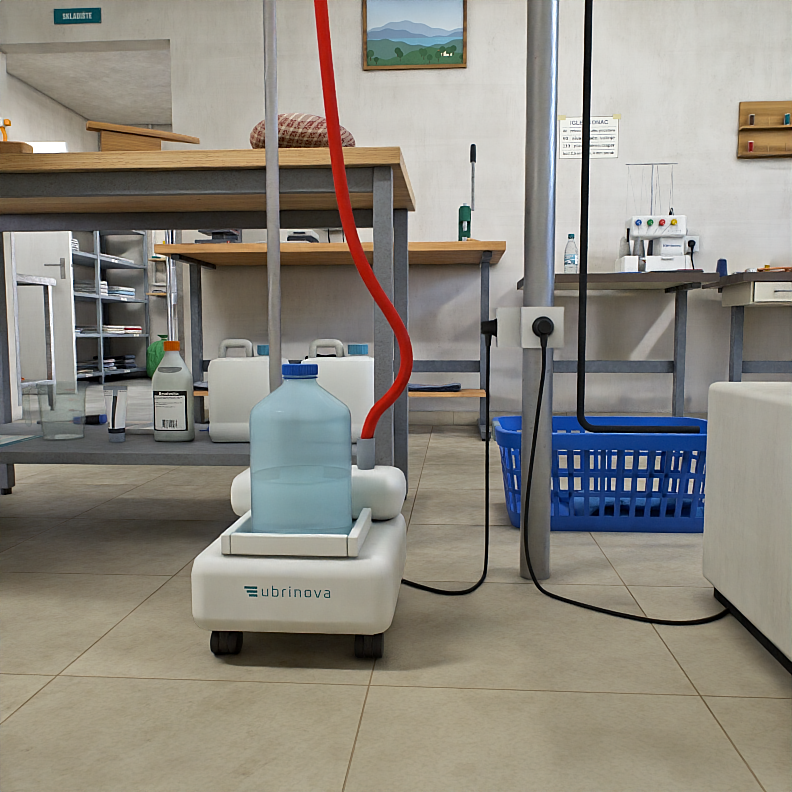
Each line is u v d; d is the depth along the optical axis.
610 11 3.826
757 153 3.782
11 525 1.932
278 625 1.085
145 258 8.506
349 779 0.827
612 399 4.000
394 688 1.039
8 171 1.652
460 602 1.373
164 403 1.866
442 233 3.984
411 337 4.045
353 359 1.830
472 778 0.828
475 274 3.991
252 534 1.085
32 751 0.883
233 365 1.837
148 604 1.364
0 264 2.250
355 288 4.042
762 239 3.875
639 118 3.863
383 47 3.911
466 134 3.930
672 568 1.571
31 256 6.094
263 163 1.599
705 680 1.062
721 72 3.816
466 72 3.902
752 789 0.808
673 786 0.813
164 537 1.816
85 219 2.212
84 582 1.486
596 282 3.386
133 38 4.005
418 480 2.524
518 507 2.110
